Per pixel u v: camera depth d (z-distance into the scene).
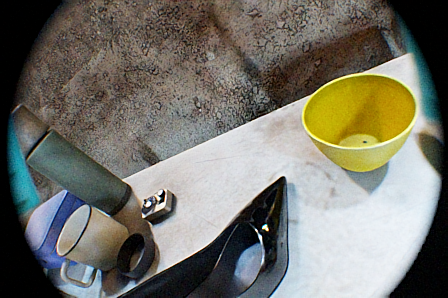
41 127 0.276
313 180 0.216
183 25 0.723
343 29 0.689
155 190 0.363
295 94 0.792
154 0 0.668
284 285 0.164
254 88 0.811
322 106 0.210
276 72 0.770
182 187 0.328
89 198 0.339
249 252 0.192
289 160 0.251
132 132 1.052
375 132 0.201
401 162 0.175
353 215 0.171
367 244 0.150
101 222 0.278
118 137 1.088
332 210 0.185
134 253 0.284
